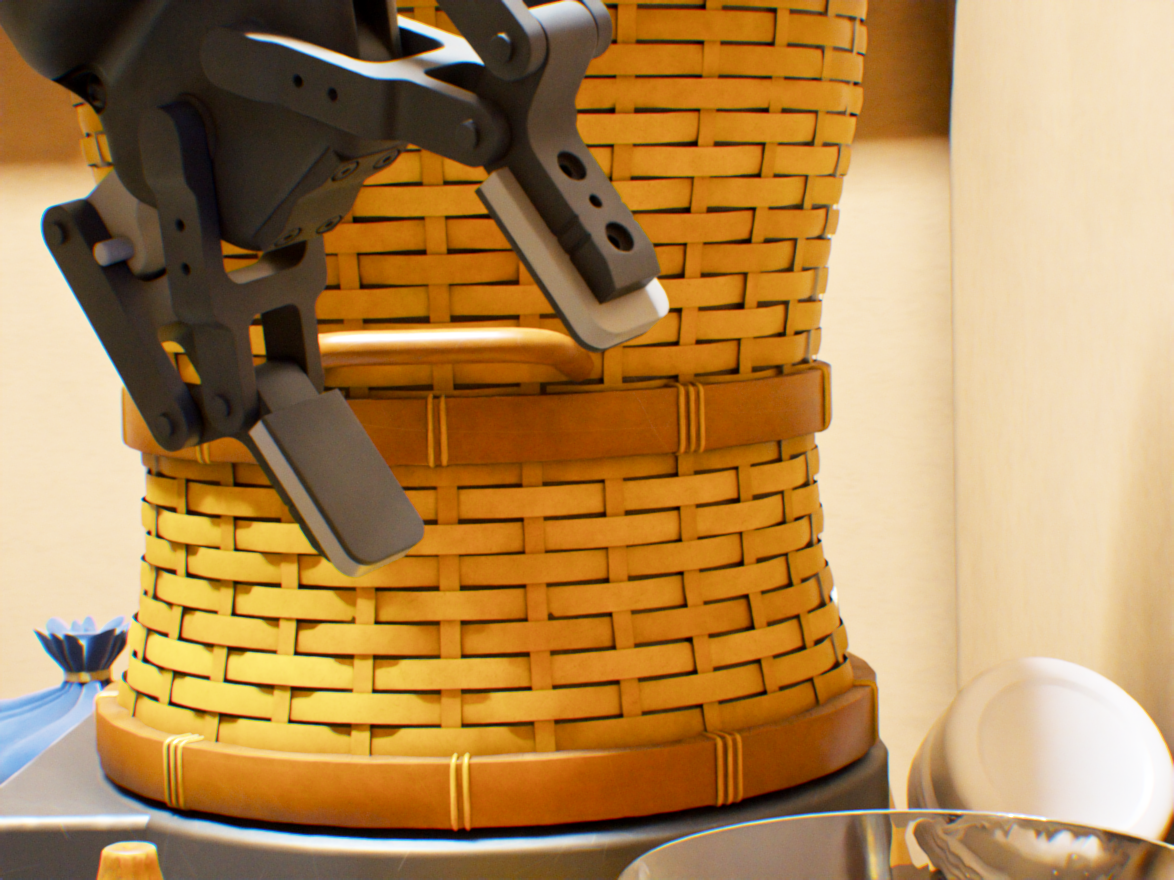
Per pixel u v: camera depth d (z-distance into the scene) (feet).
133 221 1.789
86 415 6.505
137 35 1.699
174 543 3.020
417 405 2.789
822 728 2.971
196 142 1.676
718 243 2.879
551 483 2.831
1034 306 4.706
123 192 1.788
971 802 3.242
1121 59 3.648
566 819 2.785
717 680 2.891
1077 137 4.104
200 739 2.920
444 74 1.595
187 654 2.963
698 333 2.885
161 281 1.816
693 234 2.838
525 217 1.534
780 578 3.013
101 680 5.741
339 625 2.841
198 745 2.895
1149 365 3.471
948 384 6.379
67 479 6.522
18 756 5.444
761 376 2.965
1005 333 5.187
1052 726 3.337
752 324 2.931
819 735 2.967
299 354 1.778
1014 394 5.054
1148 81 3.427
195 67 1.677
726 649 2.915
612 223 1.544
